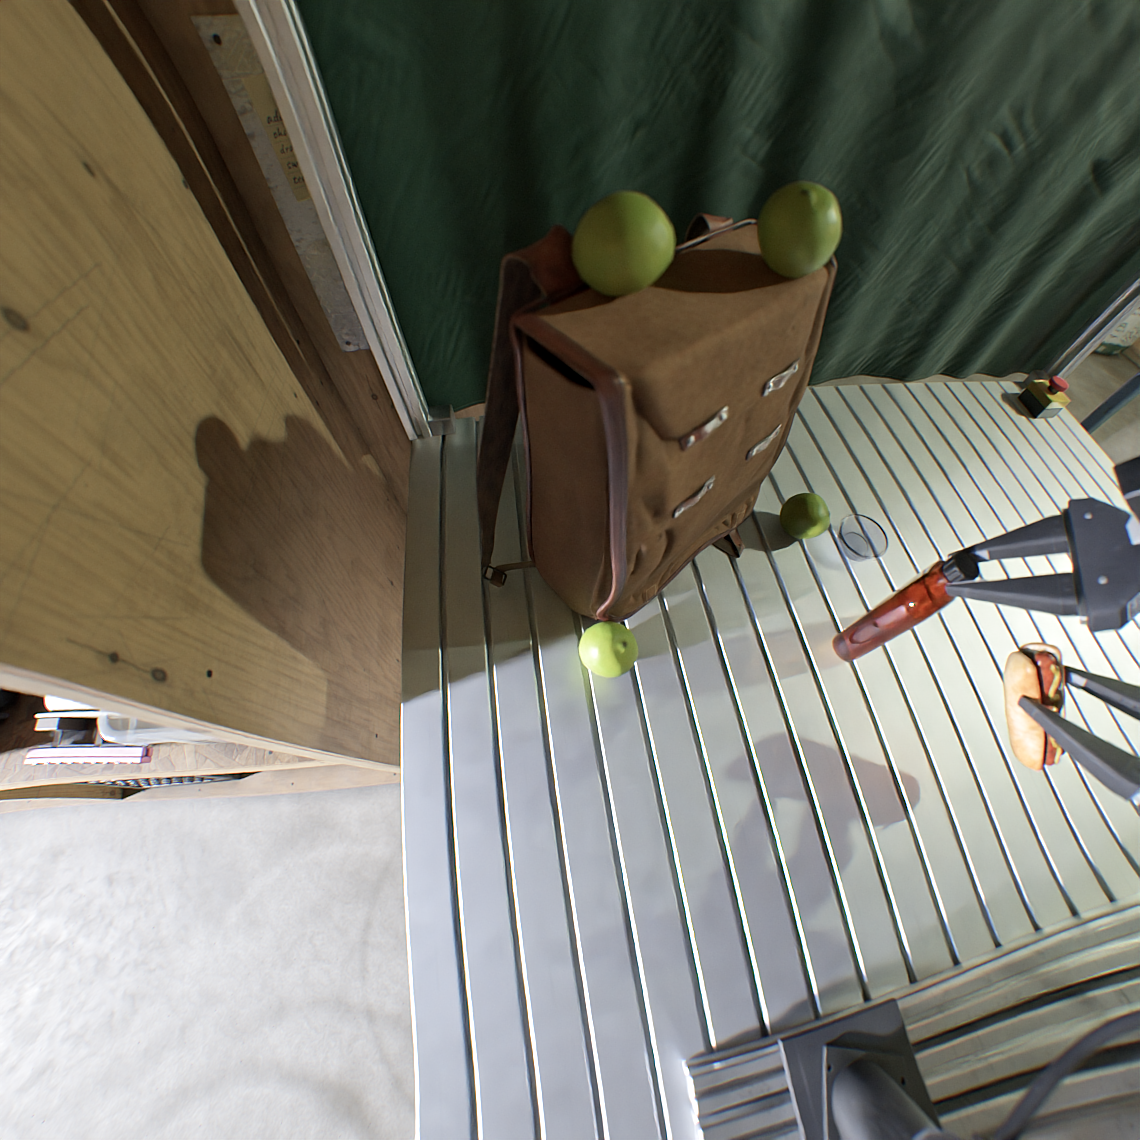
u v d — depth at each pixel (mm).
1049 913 393
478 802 470
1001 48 396
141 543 318
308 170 387
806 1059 318
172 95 360
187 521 376
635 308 310
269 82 319
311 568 610
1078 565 318
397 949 976
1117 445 1991
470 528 653
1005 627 578
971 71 407
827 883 425
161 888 997
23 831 1039
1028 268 648
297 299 618
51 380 247
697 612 591
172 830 1076
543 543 490
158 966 907
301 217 523
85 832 1049
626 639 503
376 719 751
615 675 506
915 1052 323
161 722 345
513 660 554
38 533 232
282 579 531
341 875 1059
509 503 676
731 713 524
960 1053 320
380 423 860
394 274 544
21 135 237
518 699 530
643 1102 326
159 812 1097
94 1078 810
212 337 429
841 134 469
